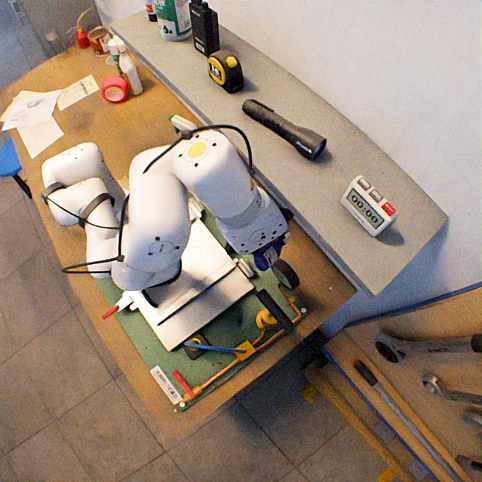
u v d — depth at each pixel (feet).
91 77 4.069
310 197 1.443
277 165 1.505
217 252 2.937
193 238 2.983
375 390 3.418
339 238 1.370
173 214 1.070
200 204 3.142
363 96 1.446
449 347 1.672
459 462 2.505
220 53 1.525
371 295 1.297
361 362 3.460
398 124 1.374
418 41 0.989
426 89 1.112
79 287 2.894
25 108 3.837
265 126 1.598
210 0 1.873
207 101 1.661
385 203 1.205
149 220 1.035
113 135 3.619
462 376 1.908
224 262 2.902
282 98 1.684
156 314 2.700
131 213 1.087
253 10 1.628
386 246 1.361
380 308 2.785
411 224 1.407
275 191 1.492
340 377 4.365
